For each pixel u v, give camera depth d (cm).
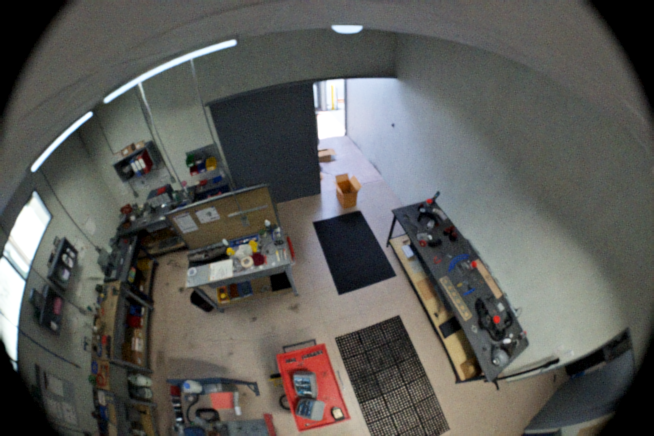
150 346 228.0
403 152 359.0
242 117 281.6
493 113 161.7
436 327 236.8
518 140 143.9
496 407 155.1
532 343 146.7
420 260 251.9
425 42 203.2
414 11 46.6
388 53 267.7
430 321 259.1
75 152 161.2
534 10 8.3
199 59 200.6
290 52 237.5
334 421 131.6
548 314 129.8
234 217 232.3
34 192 76.5
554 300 123.8
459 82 187.3
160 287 300.3
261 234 247.4
